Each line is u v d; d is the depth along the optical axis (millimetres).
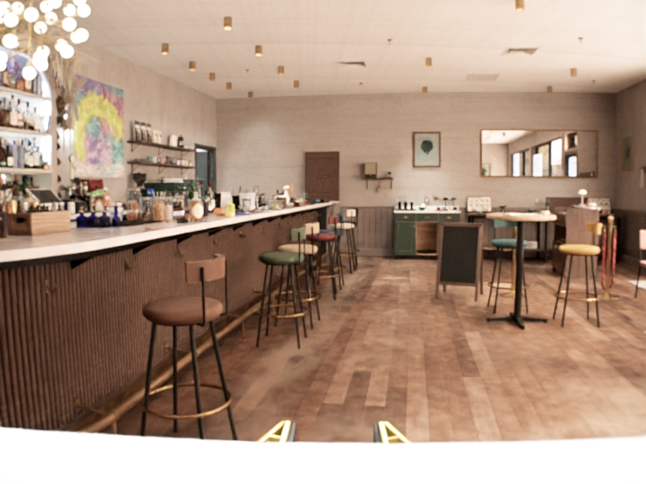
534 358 4011
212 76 8287
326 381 3606
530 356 4064
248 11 5395
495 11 5310
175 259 3750
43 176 5301
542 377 3588
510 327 4957
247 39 6451
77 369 2587
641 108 8362
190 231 3452
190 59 7396
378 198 10395
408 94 10137
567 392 3293
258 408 3144
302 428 2873
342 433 2809
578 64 7445
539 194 9885
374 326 5077
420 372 3766
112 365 2911
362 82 9187
